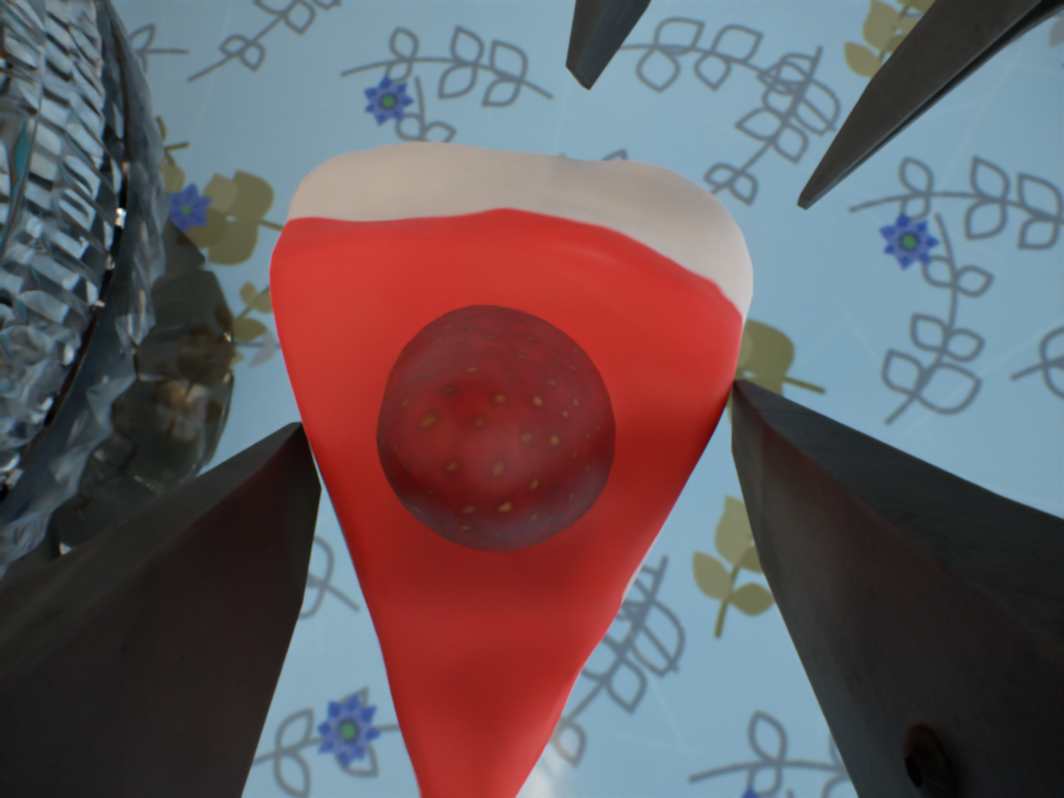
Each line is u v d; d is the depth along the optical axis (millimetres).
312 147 396
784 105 383
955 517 60
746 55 391
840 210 369
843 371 351
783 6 396
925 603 57
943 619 55
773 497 83
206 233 389
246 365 371
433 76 400
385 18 410
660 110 387
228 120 403
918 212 366
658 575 336
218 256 385
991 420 342
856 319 356
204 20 418
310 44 410
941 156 371
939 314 354
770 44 391
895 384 348
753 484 90
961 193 366
